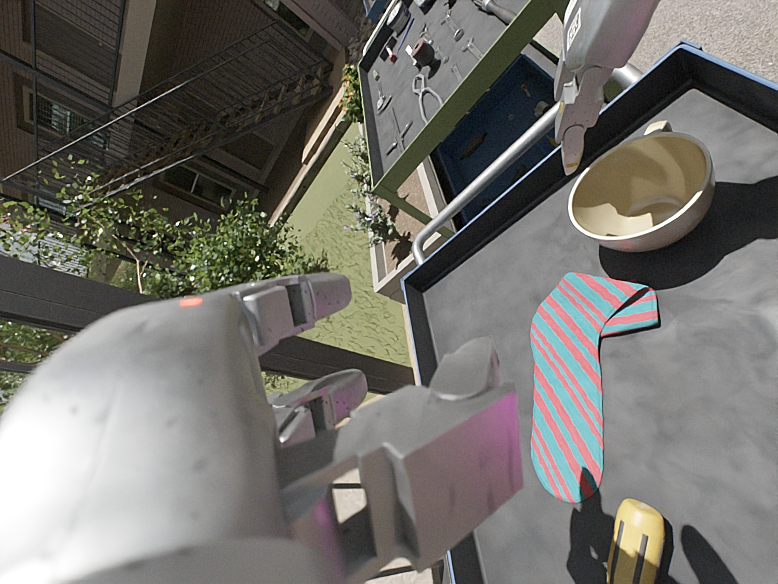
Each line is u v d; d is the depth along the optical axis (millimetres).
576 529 308
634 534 248
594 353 342
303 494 55
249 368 70
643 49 1301
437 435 61
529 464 361
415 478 59
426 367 499
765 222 276
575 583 295
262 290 126
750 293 269
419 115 846
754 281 269
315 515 53
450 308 543
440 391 78
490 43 687
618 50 205
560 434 344
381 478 61
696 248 307
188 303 79
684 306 300
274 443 75
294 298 151
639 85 362
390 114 994
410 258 1241
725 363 267
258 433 51
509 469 74
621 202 359
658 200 341
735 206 295
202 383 52
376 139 1013
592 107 240
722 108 329
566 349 369
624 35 198
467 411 68
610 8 190
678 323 299
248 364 70
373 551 63
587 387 339
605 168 341
